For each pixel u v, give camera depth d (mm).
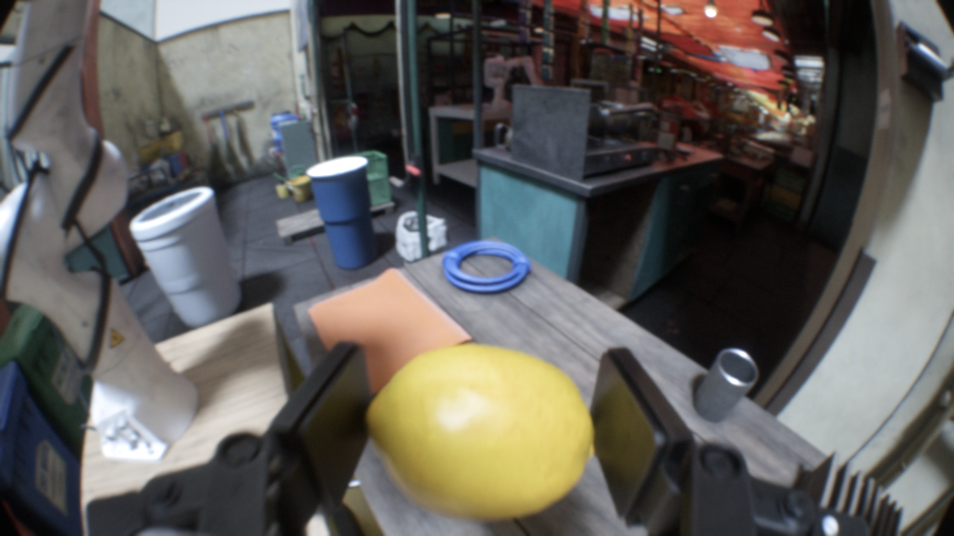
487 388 73
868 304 246
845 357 287
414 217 1902
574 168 1000
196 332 468
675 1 2983
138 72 2137
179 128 3464
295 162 3869
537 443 68
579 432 73
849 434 263
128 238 1986
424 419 68
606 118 1202
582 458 75
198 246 1319
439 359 82
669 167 1296
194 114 3536
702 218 2066
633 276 1578
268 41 3733
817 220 2540
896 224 182
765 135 4506
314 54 2463
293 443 51
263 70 3923
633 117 1159
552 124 1008
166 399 284
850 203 2076
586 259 1825
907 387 155
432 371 78
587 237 1768
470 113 2750
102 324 199
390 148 5838
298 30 2823
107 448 213
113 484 178
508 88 6038
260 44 3680
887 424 183
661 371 429
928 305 127
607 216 1606
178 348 427
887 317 211
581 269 1883
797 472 235
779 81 4311
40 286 111
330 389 65
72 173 140
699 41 4743
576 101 895
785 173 2897
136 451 235
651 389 63
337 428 66
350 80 2943
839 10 802
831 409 307
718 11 2829
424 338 495
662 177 1276
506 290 618
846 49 1360
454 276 644
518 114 1120
